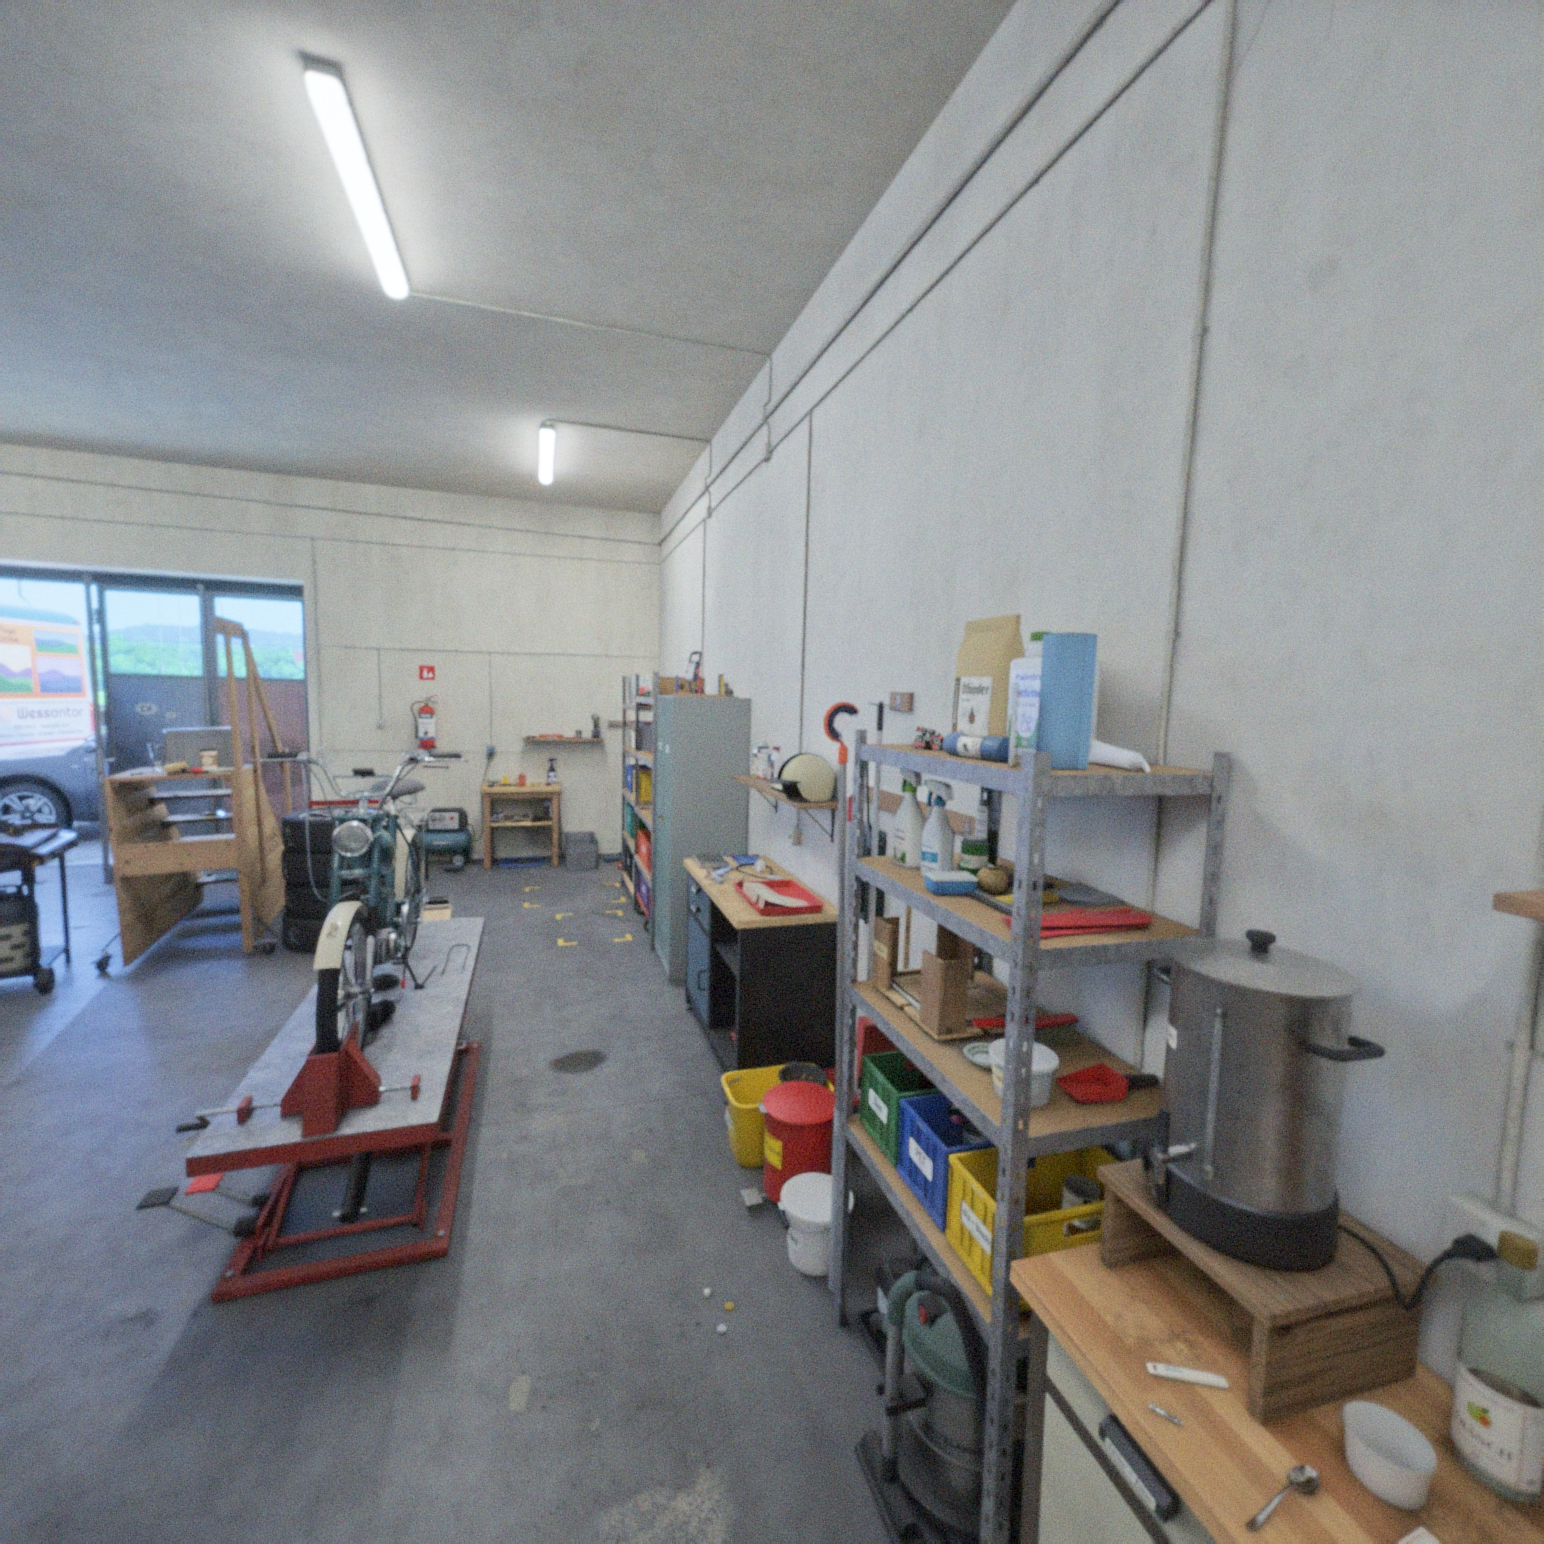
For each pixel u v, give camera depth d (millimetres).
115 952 4758
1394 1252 1150
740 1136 2886
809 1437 1883
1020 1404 1571
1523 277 1047
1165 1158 1141
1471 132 1107
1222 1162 1118
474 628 7730
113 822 4611
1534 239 1037
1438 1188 1143
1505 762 1059
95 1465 1805
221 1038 3872
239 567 7084
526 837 8098
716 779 4690
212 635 7375
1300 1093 1071
